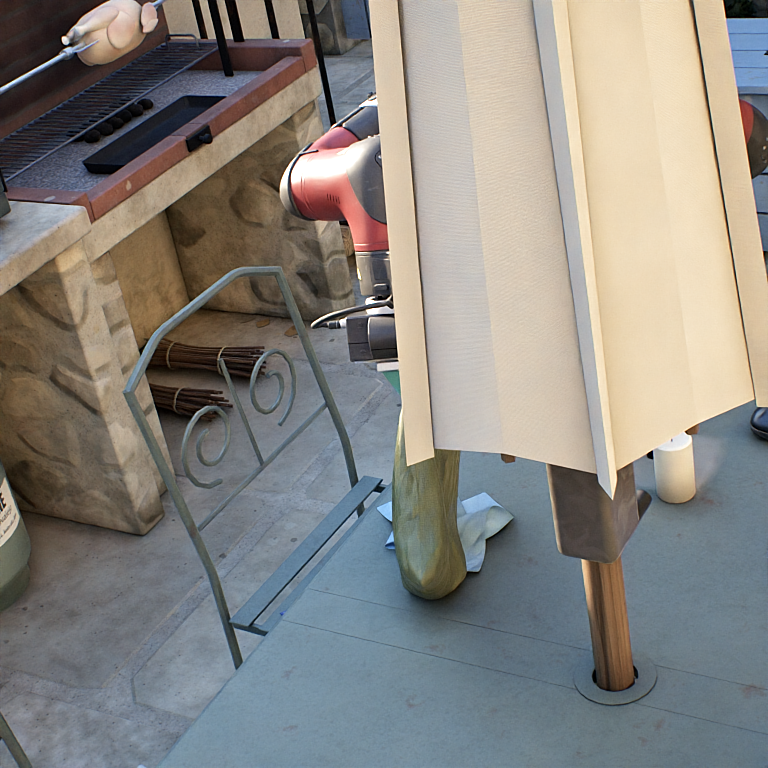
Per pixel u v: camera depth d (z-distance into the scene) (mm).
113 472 3276
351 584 1857
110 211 3164
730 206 1246
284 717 1667
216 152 3461
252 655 1772
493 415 1287
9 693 2962
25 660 3039
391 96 1197
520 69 1133
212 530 3329
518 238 1198
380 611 1801
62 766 2746
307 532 3258
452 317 1270
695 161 1209
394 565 1875
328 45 6215
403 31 1174
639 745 1537
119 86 3822
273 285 4131
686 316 1244
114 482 3294
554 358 1238
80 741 2797
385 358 1685
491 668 1678
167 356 3974
